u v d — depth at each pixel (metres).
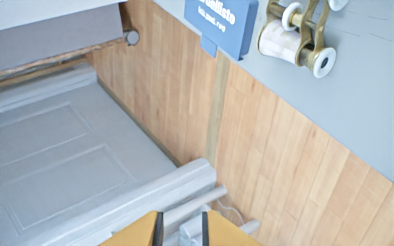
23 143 2.502
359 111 0.404
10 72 1.961
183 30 1.963
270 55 0.424
